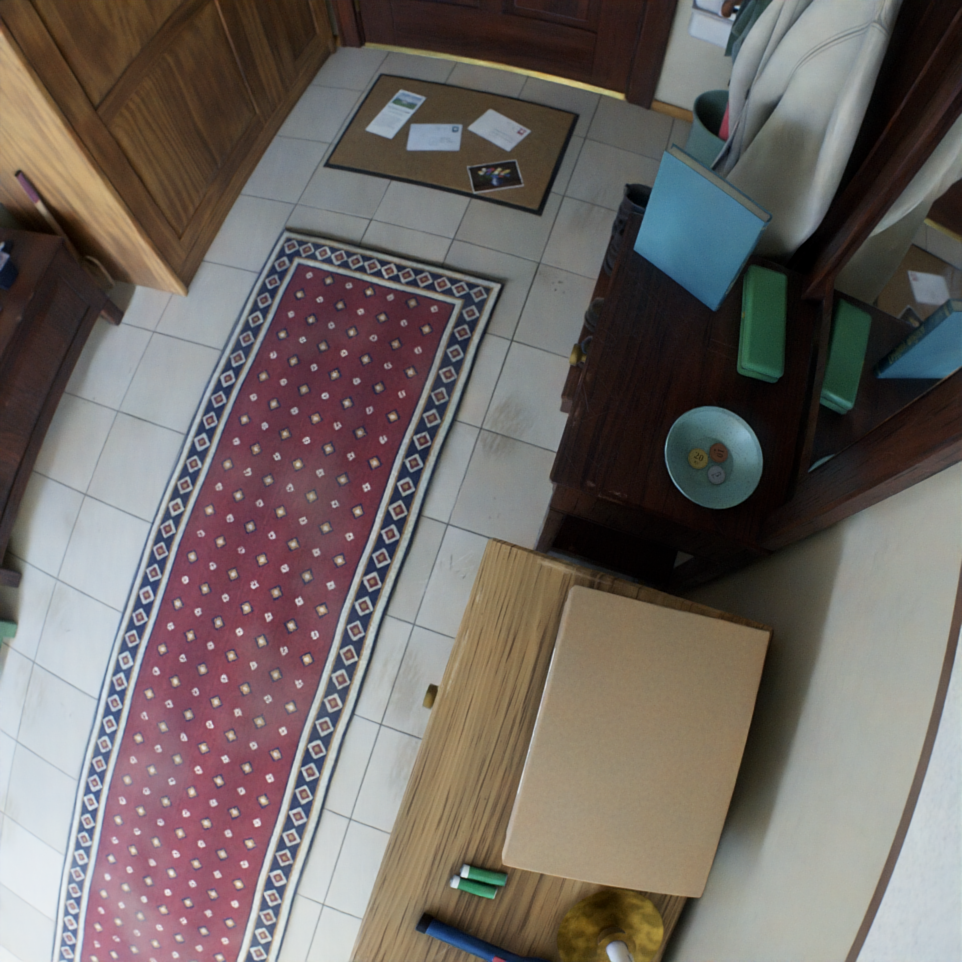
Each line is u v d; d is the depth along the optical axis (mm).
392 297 1873
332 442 1786
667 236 852
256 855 1559
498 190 1949
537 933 685
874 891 391
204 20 1362
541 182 1957
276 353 1840
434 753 730
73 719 1627
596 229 1934
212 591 1703
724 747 623
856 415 640
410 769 1623
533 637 758
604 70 1954
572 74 2017
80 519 1746
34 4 821
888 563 566
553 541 1257
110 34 1078
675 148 723
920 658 461
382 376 1825
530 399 1820
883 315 617
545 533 1197
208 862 1550
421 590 1714
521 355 1846
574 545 1317
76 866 1521
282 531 1737
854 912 402
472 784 723
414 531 1734
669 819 608
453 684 746
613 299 914
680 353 898
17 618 1683
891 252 619
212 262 1913
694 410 852
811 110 745
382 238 1923
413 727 1645
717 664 640
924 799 385
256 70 1711
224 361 1830
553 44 1906
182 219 1708
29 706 1629
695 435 866
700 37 1511
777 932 497
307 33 1872
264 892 1534
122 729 1618
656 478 863
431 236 1925
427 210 1945
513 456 1787
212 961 1484
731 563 975
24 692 1637
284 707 1644
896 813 412
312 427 1795
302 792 1595
